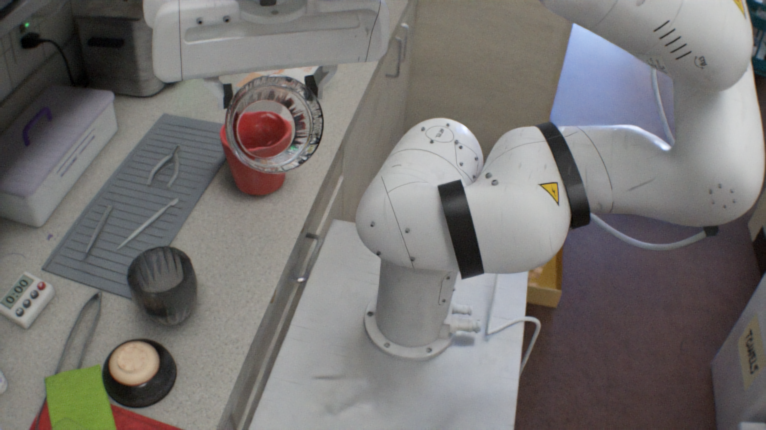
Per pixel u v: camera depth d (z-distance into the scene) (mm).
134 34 1002
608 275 2095
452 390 760
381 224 564
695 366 1815
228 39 467
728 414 1577
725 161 432
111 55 1039
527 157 538
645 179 509
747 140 429
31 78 967
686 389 1748
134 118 1054
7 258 783
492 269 551
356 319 832
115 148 987
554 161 540
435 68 2094
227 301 774
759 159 430
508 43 1973
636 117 2898
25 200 793
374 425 716
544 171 527
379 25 493
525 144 555
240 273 811
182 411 651
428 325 764
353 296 861
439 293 726
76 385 643
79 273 777
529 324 1915
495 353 807
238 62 487
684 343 1885
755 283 2110
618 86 3113
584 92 3020
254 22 451
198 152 985
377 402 740
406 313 746
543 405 1697
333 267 898
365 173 1545
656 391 1742
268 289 795
